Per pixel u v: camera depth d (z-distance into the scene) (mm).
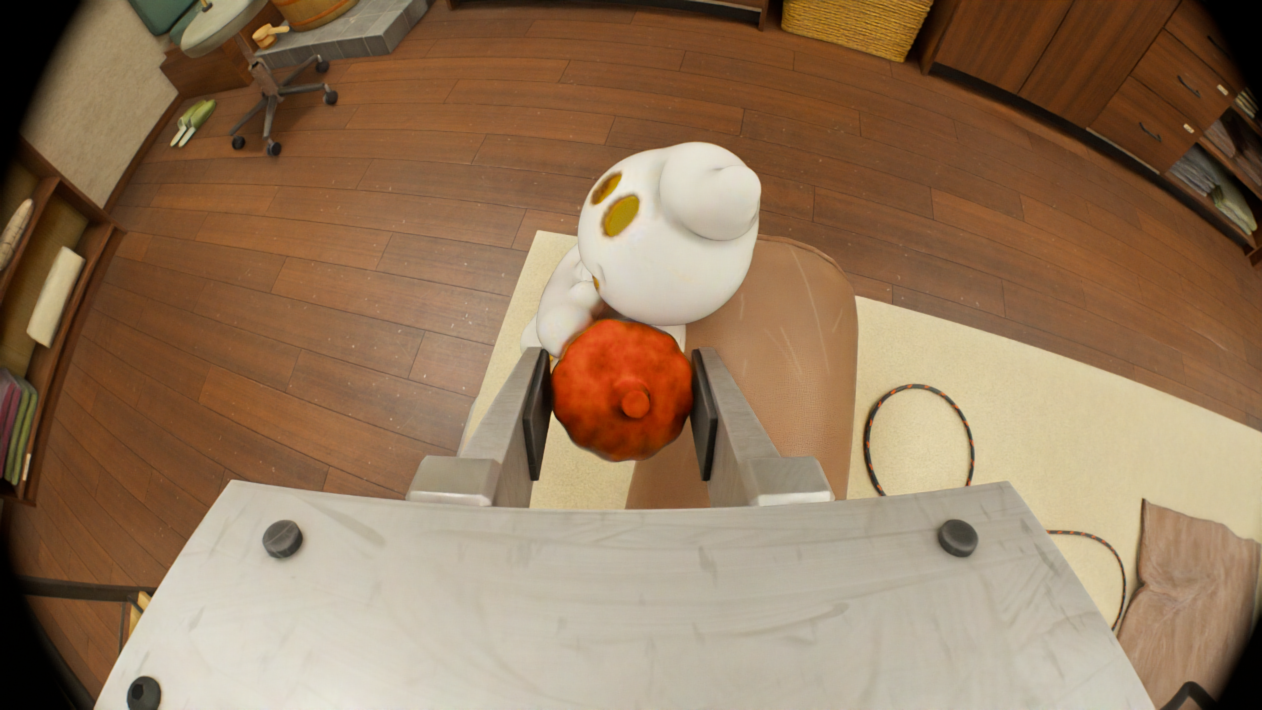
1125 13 762
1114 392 414
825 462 276
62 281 1004
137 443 980
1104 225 1177
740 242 108
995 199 1193
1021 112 1346
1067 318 1059
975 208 1178
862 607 50
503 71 1381
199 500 931
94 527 879
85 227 1204
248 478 955
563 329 128
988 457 400
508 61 1399
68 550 839
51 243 1029
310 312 1103
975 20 1086
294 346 1071
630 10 1487
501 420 100
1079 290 1089
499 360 443
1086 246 1144
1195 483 363
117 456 964
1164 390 973
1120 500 369
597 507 397
